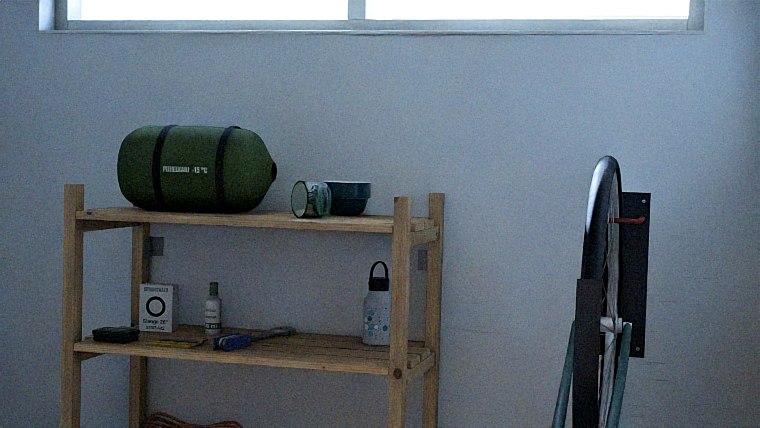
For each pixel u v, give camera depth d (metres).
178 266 3.019
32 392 3.143
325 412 2.931
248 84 2.949
